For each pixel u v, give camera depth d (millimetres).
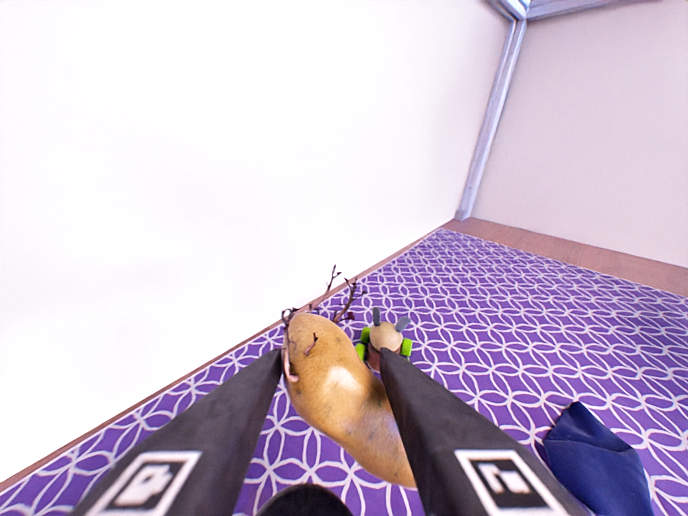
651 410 351
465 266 700
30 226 228
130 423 338
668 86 614
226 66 288
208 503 64
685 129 617
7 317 239
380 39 430
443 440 77
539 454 305
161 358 364
